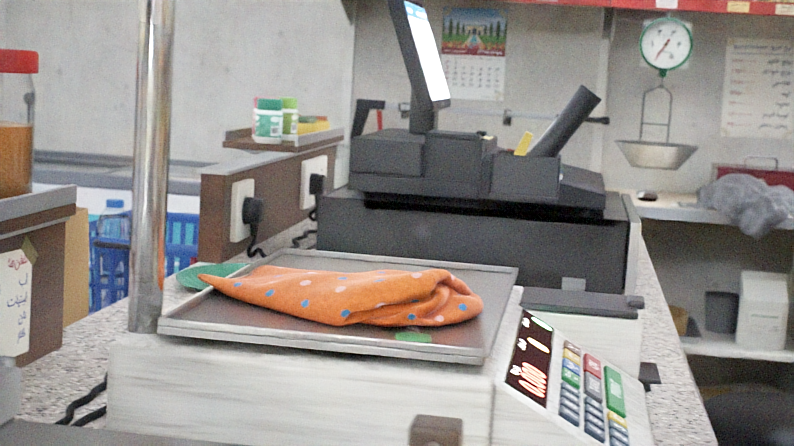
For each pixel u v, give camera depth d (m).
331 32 3.826
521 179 1.585
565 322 1.008
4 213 0.999
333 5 3.814
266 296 0.860
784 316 3.399
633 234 1.602
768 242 3.702
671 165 3.409
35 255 1.090
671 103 3.582
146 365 0.790
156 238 0.813
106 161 3.885
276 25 3.849
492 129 3.768
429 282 0.823
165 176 0.811
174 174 3.854
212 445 0.572
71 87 3.976
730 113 3.671
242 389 0.782
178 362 0.787
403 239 1.647
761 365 3.749
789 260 3.699
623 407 0.869
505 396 0.757
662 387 1.162
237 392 0.783
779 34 3.625
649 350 1.317
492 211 1.624
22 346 1.079
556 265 1.620
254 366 0.779
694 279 3.749
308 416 0.778
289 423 0.780
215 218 1.673
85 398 0.986
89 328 1.254
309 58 3.846
